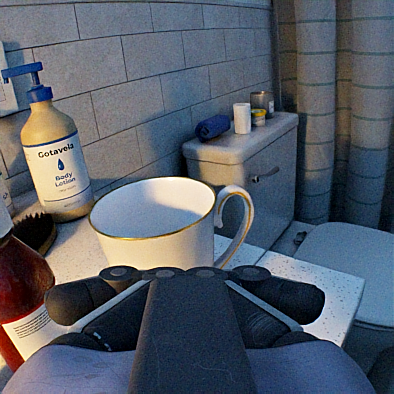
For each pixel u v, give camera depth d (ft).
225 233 2.753
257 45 3.483
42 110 1.180
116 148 2.203
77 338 0.254
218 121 2.537
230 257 0.786
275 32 3.791
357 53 3.071
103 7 1.850
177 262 0.609
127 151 2.290
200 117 2.897
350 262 2.772
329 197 4.242
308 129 3.699
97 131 2.045
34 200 1.591
